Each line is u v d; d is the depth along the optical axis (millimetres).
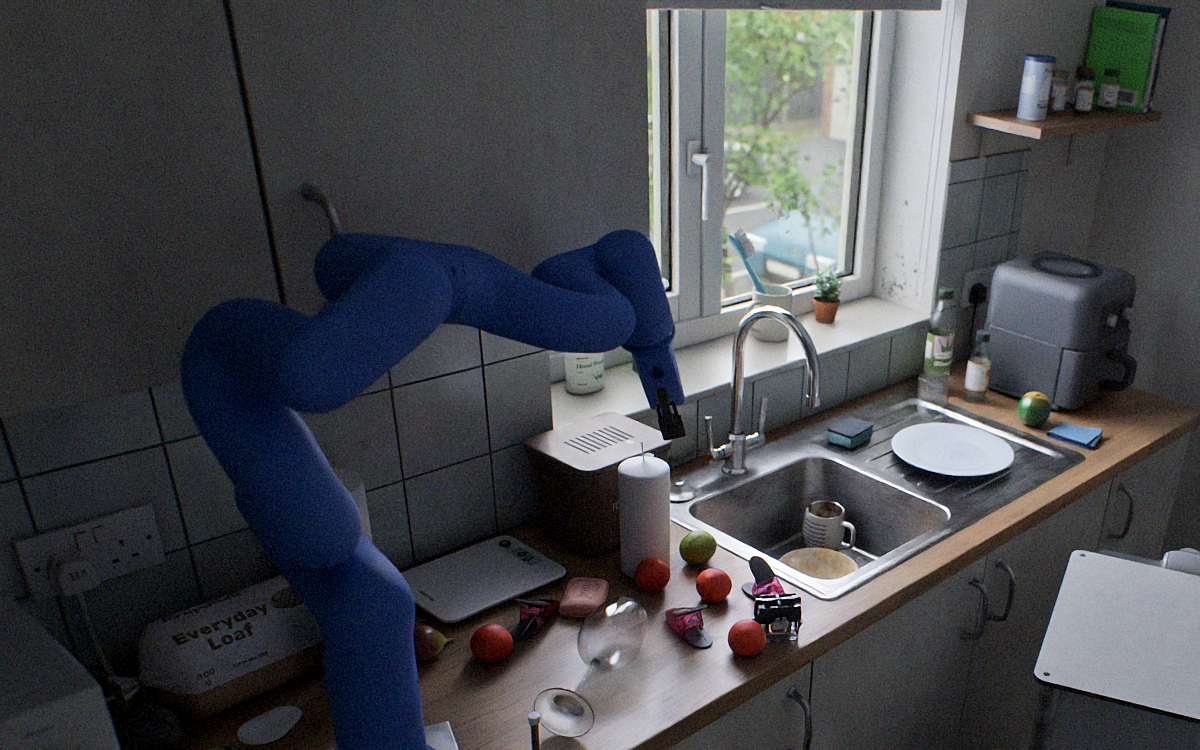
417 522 1798
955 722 2337
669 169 2209
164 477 1473
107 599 1476
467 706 1532
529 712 1533
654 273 1368
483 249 1355
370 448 1685
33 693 1083
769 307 2013
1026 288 2576
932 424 2482
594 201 1454
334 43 1140
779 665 1689
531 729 1410
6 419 1316
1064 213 3071
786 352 2415
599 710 1550
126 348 1096
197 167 1086
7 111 963
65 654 1133
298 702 1508
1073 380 2591
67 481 1388
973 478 2315
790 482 2300
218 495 1536
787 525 2337
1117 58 2786
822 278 2561
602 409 2064
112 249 1057
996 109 2637
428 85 1230
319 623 1221
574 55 1355
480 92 1279
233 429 1076
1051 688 1783
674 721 1545
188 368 1071
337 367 1040
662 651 1683
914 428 2457
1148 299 3186
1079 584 2040
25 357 1036
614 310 1291
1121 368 2769
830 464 2328
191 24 1041
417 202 1269
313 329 1022
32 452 1348
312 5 1112
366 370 1065
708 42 2133
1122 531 2690
